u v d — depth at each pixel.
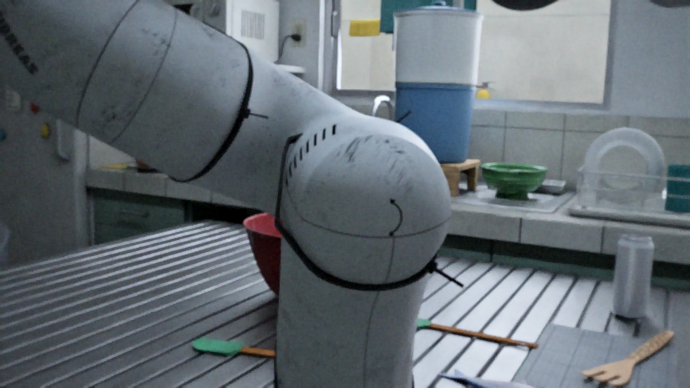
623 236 1.208
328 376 0.453
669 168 1.562
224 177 0.474
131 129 0.416
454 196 1.875
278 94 0.475
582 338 1.083
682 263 1.440
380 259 0.372
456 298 1.322
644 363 0.979
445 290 1.350
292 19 2.548
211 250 1.633
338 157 0.370
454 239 1.731
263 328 1.097
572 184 2.113
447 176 1.879
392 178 0.364
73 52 0.395
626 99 2.012
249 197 0.497
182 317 1.137
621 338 1.086
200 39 0.423
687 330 1.137
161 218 2.229
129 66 0.401
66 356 0.947
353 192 0.362
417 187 0.369
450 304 1.288
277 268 1.173
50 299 1.204
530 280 1.444
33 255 2.499
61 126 2.329
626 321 1.180
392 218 0.363
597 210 1.715
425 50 1.846
